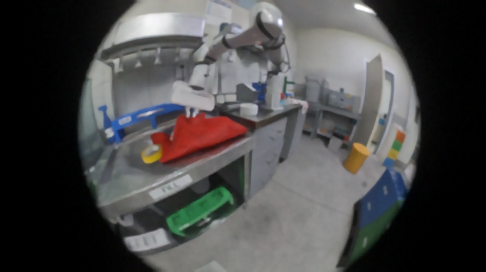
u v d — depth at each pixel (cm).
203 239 40.4
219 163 29.3
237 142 35.0
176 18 18.4
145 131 33.8
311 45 157.2
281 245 38.5
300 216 61.1
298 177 106.8
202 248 32.3
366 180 69.3
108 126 17.6
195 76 33.1
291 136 111.6
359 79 111.2
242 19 67.8
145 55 29.9
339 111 145.7
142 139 38.5
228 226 55.9
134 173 14.4
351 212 42.8
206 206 48.8
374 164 88.5
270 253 32.9
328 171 108.2
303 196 81.2
